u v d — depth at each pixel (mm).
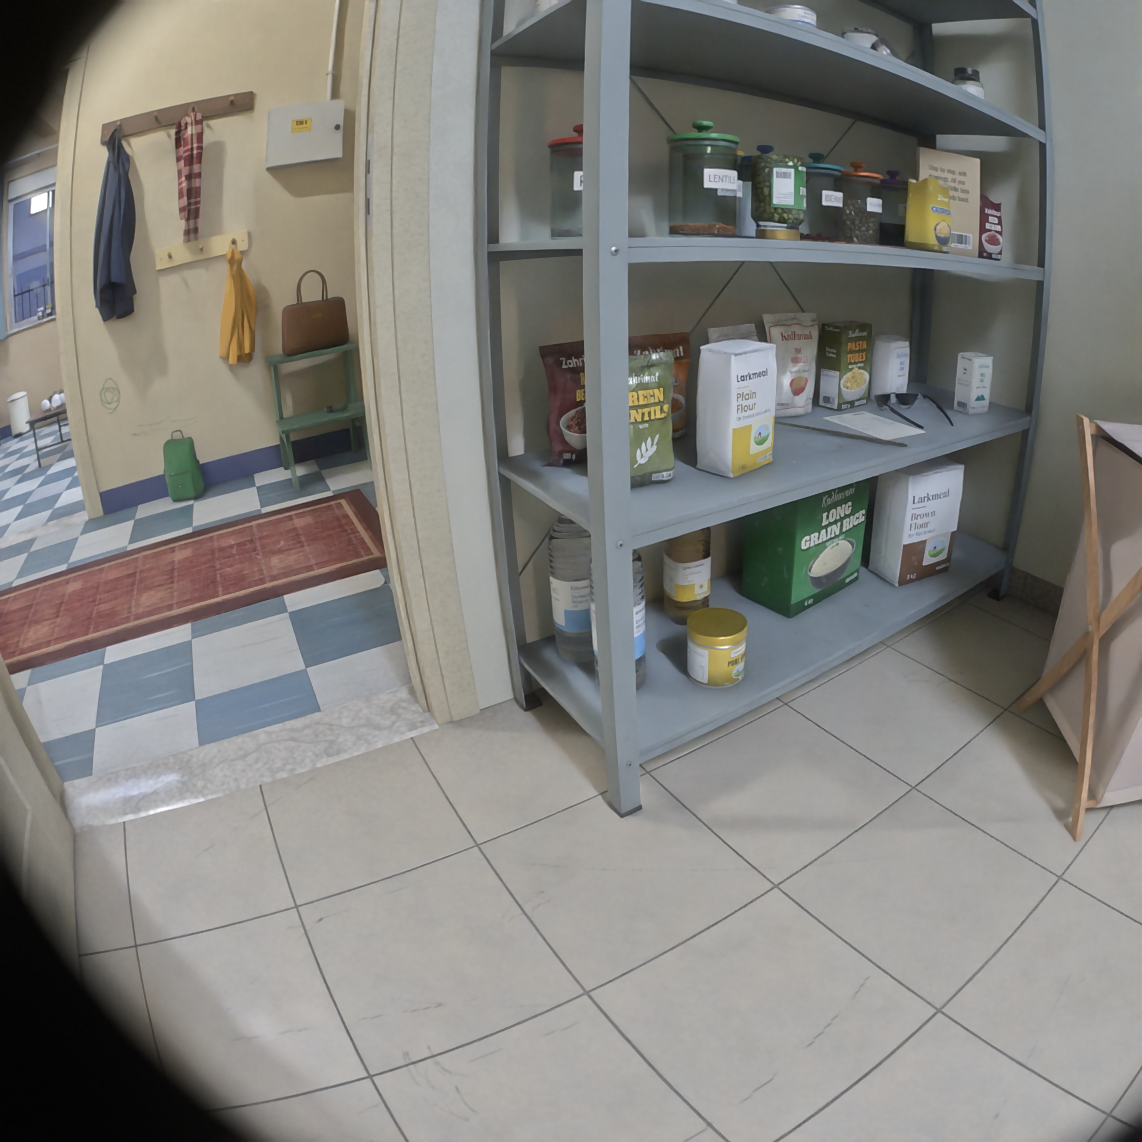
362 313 999
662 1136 542
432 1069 600
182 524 2135
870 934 833
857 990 743
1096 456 1077
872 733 1264
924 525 1492
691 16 760
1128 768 910
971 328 1672
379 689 1358
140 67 1638
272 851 902
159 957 626
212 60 1858
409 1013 678
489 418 1114
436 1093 566
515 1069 622
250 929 742
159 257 2061
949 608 1695
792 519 1337
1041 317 1434
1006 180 1452
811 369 1419
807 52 916
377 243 933
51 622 1413
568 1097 590
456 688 1259
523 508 1251
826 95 1235
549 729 1278
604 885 935
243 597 1667
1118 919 765
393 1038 633
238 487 2498
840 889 919
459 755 1192
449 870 935
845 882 932
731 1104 587
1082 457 1054
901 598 1485
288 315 2394
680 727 1099
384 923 817
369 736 1210
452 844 988
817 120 1363
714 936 848
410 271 974
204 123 1971
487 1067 618
